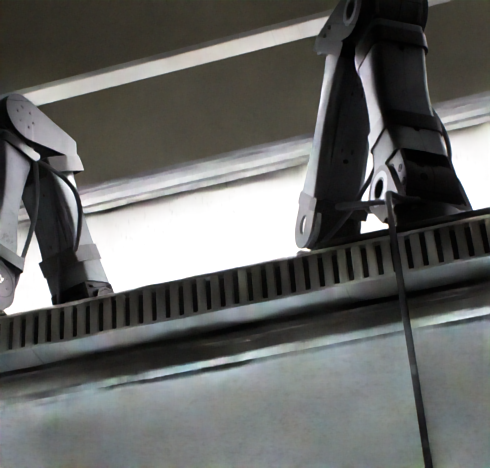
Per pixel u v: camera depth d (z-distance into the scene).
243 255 2.359
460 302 1.091
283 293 1.104
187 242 2.408
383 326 1.104
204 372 1.165
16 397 1.192
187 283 1.142
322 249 1.113
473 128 2.329
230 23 2.778
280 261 1.122
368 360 1.222
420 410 0.968
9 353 1.167
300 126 2.574
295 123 2.582
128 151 2.674
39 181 1.572
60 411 1.291
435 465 1.420
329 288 1.091
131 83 2.772
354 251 1.103
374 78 1.347
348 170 1.476
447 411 1.313
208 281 1.140
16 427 1.318
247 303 1.110
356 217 1.477
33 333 1.171
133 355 1.176
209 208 2.433
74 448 1.361
